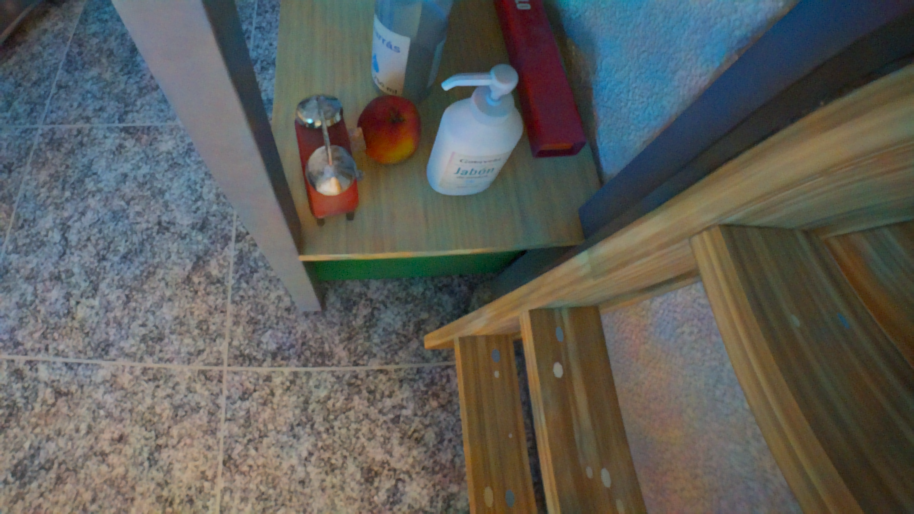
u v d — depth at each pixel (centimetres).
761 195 16.2
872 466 14.2
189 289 79.8
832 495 13.7
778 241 18.7
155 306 78.0
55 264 81.4
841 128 13.5
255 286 80.3
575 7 57.5
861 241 20.7
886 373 16.7
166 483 63.6
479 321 48.2
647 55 42.7
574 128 49.2
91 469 64.3
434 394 70.7
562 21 61.5
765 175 16.0
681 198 20.5
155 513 61.6
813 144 14.3
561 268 31.9
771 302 16.6
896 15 17.9
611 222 41.4
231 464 65.2
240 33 22.4
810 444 14.1
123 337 75.0
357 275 77.9
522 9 58.1
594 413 33.0
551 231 46.9
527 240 46.5
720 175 18.2
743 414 30.6
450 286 80.1
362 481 64.1
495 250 47.1
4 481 63.5
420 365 73.2
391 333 76.0
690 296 36.1
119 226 85.7
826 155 13.9
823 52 20.6
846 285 18.8
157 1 16.4
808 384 15.0
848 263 21.3
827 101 24.7
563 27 61.3
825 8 20.4
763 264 17.6
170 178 91.0
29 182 90.1
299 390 71.2
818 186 14.6
